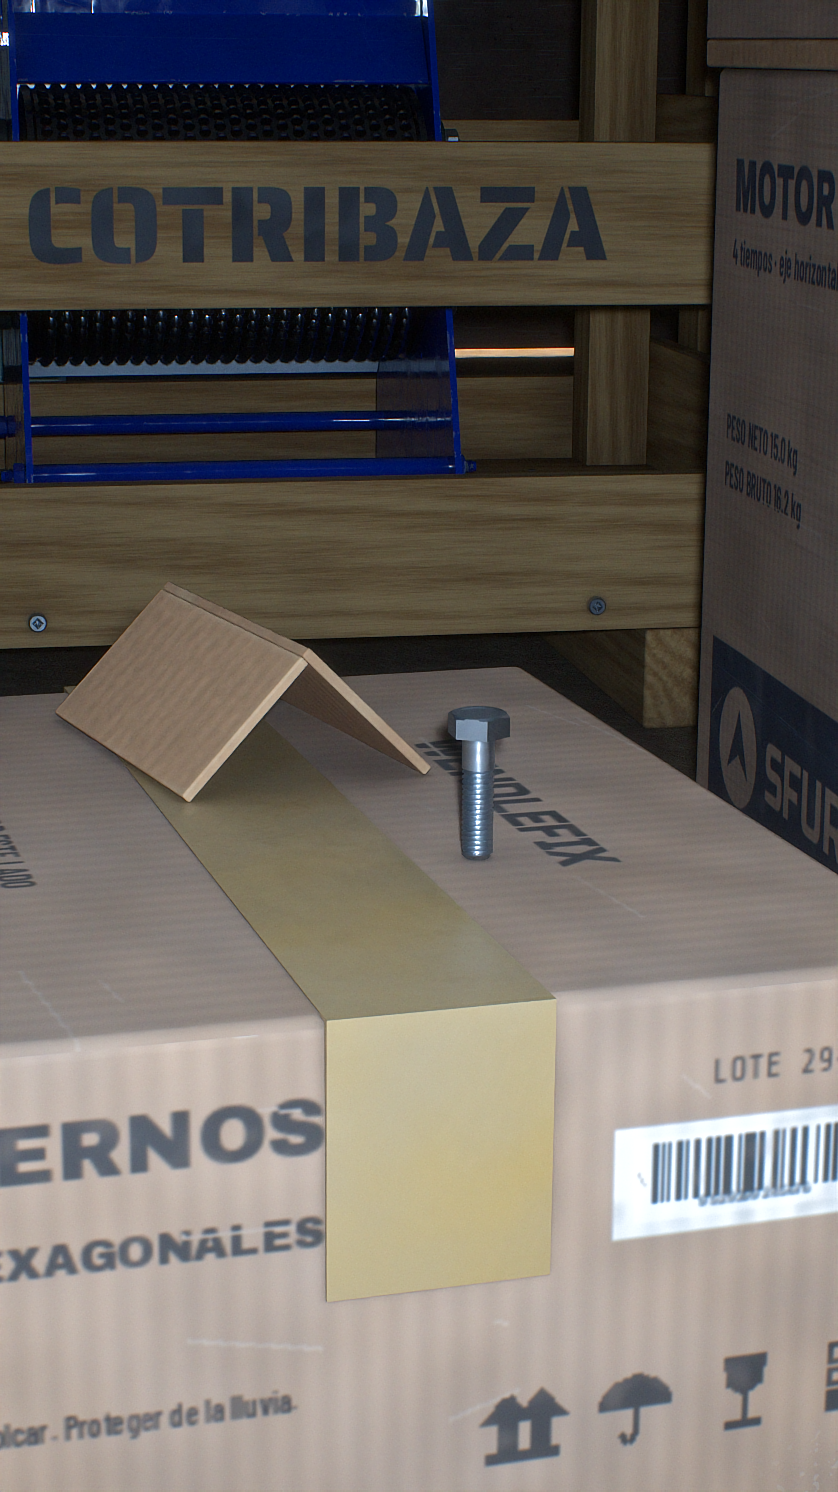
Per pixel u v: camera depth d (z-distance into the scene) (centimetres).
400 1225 55.6
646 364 200.2
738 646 120.7
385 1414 56.6
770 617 116.0
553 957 58.1
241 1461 56.0
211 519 153.0
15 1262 53.5
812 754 111.4
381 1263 55.7
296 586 154.9
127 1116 53.5
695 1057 56.9
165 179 148.0
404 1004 55.0
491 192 151.4
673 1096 56.9
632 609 159.0
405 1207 55.5
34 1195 53.3
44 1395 54.4
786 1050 57.5
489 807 64.6
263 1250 55.0
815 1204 58.6
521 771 73.0
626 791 71.1
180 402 199.0
